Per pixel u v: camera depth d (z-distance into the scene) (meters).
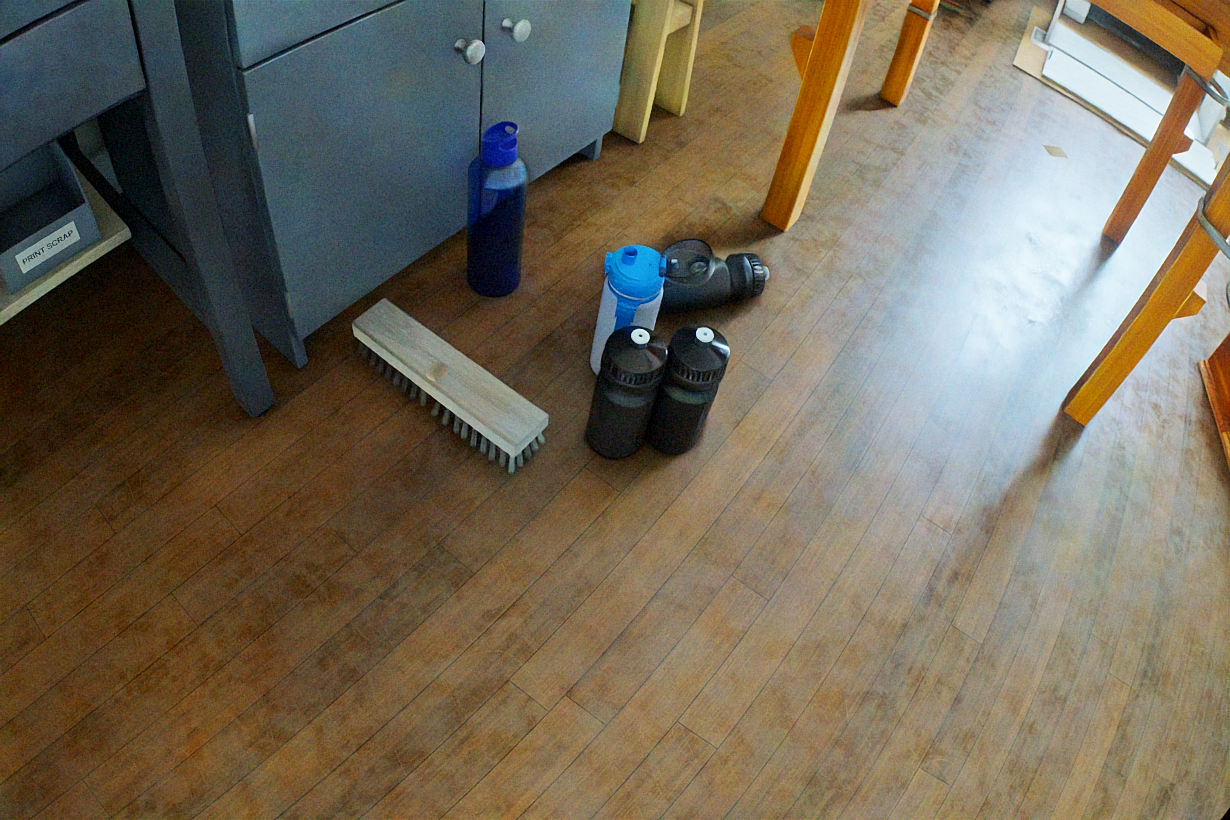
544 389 1.031
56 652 0.698
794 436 1.000
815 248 1.266
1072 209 1.444
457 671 0.759
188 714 0.682
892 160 1.479
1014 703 0.718
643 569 0.859
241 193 0.829
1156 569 0.832
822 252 1.260
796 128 1.161
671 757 0.700
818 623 0.812
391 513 0.888
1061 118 1.748
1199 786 0.565
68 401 0.945
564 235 1.241
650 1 1.247
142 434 0.925
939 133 1.582
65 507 0.833
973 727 0.703
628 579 0.849
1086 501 0.925
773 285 1.197
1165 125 1.165
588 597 0.831
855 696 0.745
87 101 0.533
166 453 0.910
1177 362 1.137
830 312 1.164
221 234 0.748
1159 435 1.012
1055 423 1.028
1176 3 0.641
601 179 1.348
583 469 0.950
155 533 0.831
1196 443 0.999
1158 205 1.521
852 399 1.048
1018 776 0.647
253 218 0.843
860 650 0.786
